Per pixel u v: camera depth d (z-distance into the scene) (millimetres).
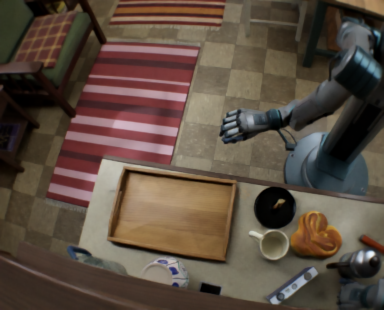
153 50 2323
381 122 1255
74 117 2184
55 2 2587
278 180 1907
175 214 972
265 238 924
